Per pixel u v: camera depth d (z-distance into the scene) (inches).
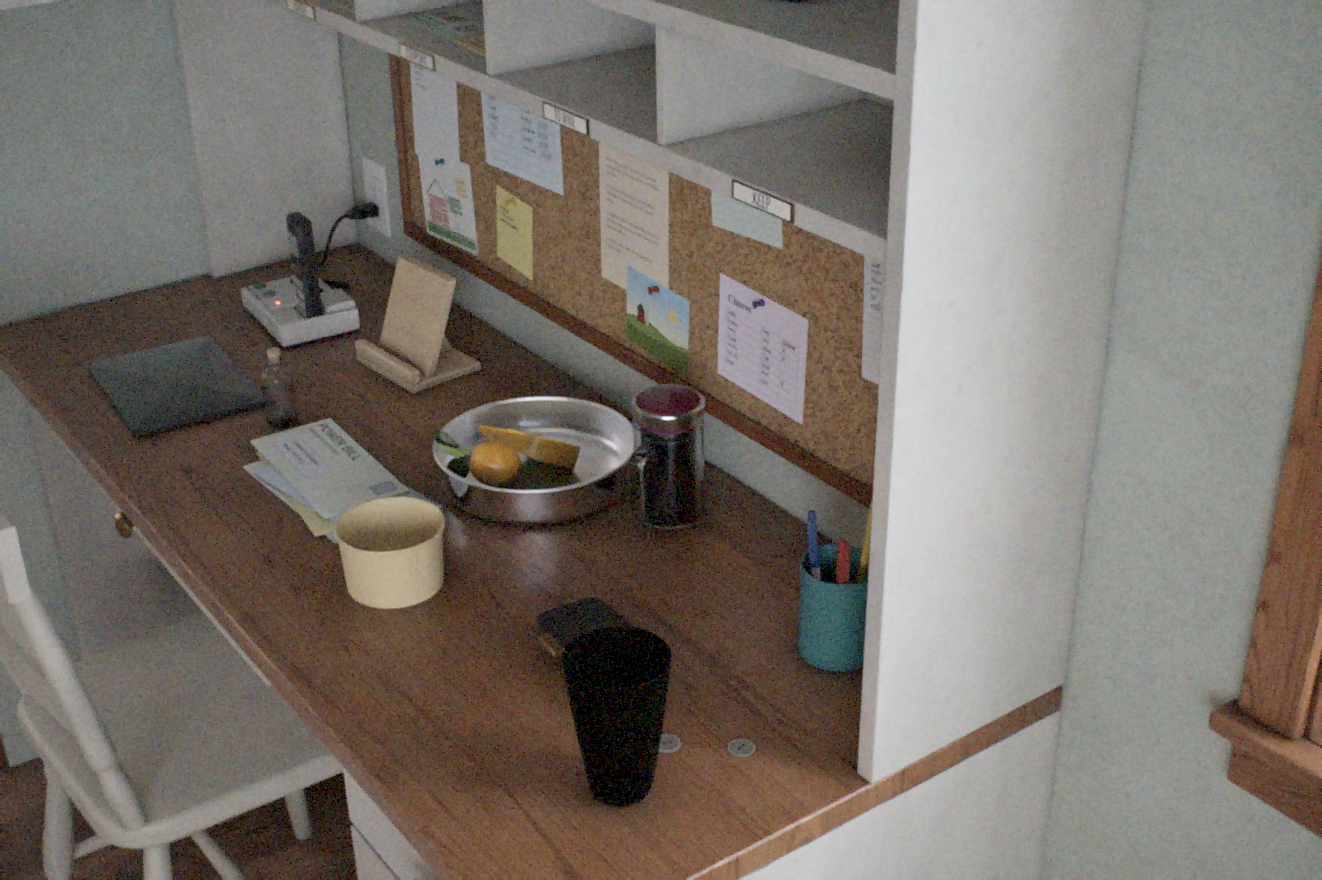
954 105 46.42
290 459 77.28
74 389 85.49
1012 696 59.72
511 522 72.24
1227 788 56.33
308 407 83.19
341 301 90.74
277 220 99.96
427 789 56.71
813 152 55.44
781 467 72.91
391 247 100.32
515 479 74.90
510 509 71.82
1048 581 58.28
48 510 98.64
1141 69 50.77
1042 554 57.42
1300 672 51.52
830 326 66.43
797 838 55.19
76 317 93.98
